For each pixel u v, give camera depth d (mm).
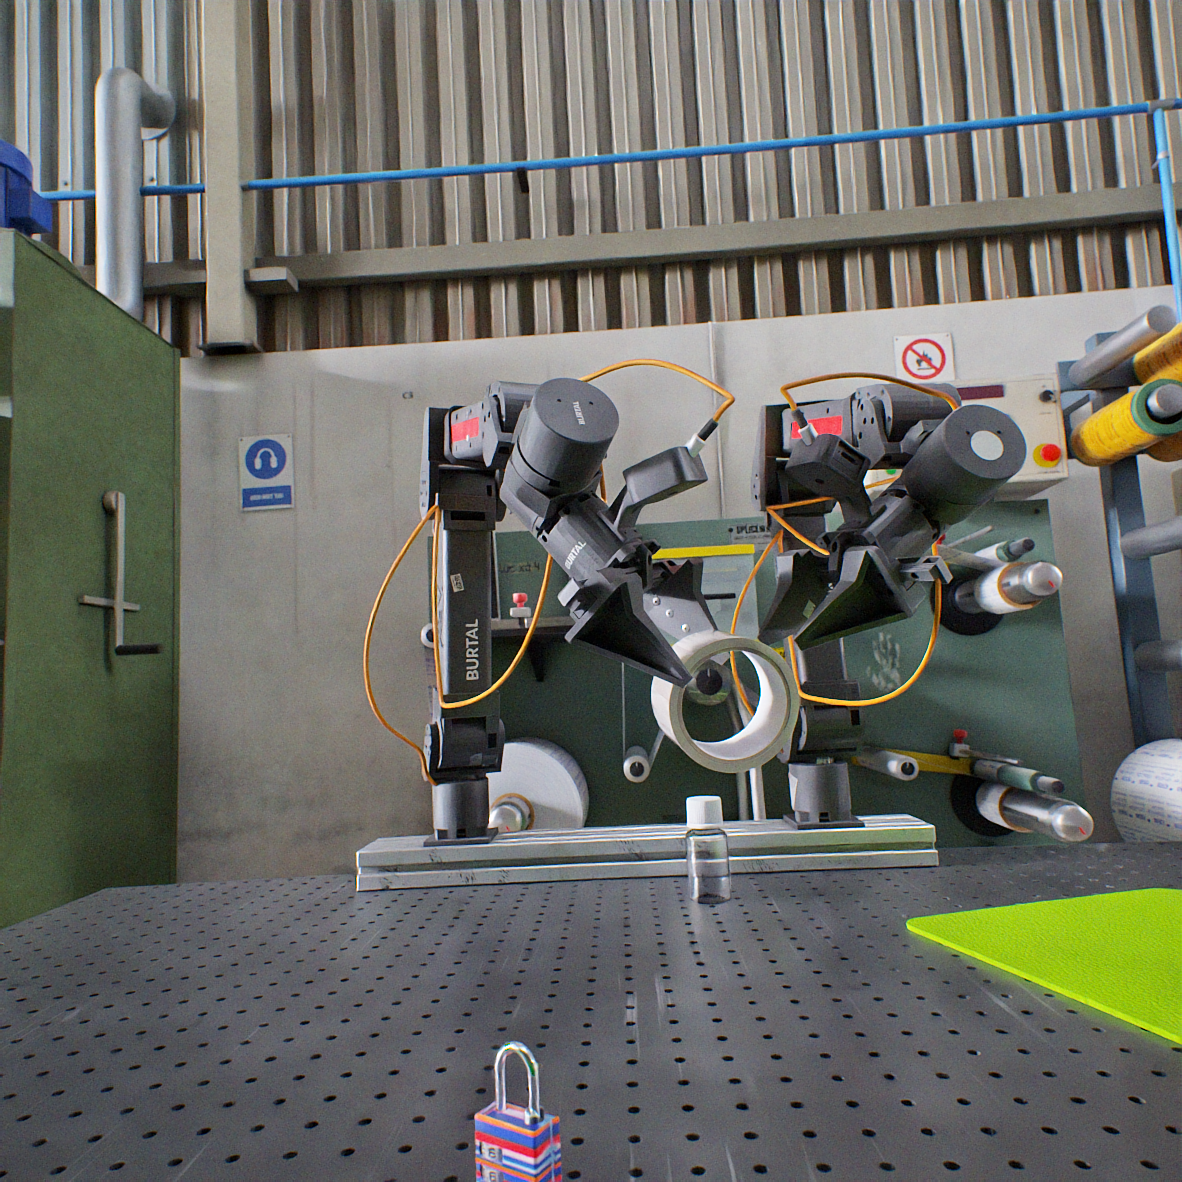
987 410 613
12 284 1696
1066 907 689
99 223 2350
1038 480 1849
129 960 688
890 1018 490
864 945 622
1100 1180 334
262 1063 475
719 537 1968
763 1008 512
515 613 1635
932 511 643
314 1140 389
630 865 871
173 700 2165
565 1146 371
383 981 597
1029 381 1872
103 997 603
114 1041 522
